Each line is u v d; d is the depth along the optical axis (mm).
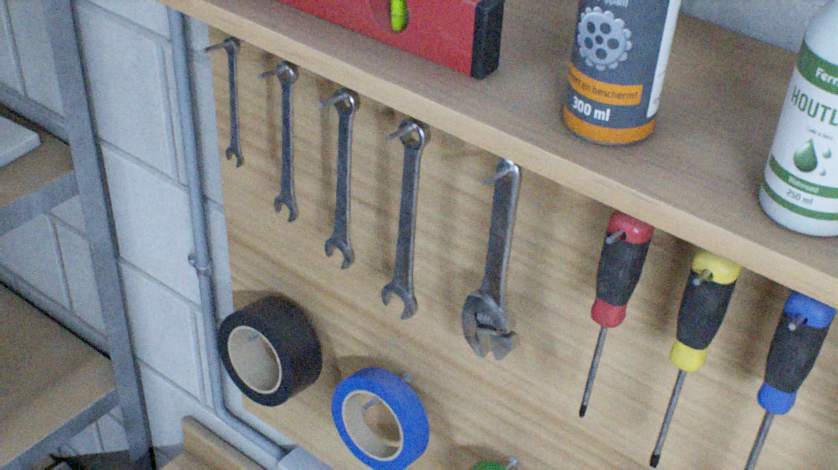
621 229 807
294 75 977
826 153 560
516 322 1017
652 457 892
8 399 1629
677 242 852
